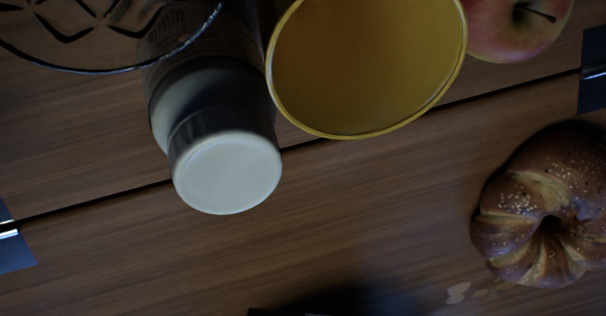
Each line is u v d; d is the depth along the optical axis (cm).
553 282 53.6
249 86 34.6
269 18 31.1
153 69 35.9
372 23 37.6
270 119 35.6
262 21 32.2
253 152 32.9
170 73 34.7
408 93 34.5
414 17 35.4
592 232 51.8
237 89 34.2
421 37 34.9
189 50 35.2
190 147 32.2
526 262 52.1
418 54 34.9
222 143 32.3
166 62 35.3
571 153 48.2
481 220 51.3
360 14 38.3
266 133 33.0
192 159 32.4
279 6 30.5
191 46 35.3
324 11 39.2
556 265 52.8
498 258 52.6
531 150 49.0
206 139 32.0
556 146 48.4
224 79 34.1
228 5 38.5
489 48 38.2
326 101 34.9
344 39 37.8
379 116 34.5
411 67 35.0
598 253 52.7
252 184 34.0
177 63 34.8
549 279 53.3
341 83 35.9
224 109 33.0
